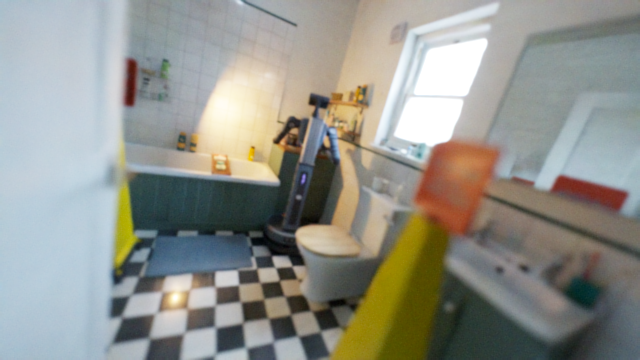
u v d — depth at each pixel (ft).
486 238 3.737
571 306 2.625
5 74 1.145
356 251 5.067
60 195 1.640
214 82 7.686
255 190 7.082
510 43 4.006
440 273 2.246
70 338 2.202
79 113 1.786
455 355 2.858
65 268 1.933
